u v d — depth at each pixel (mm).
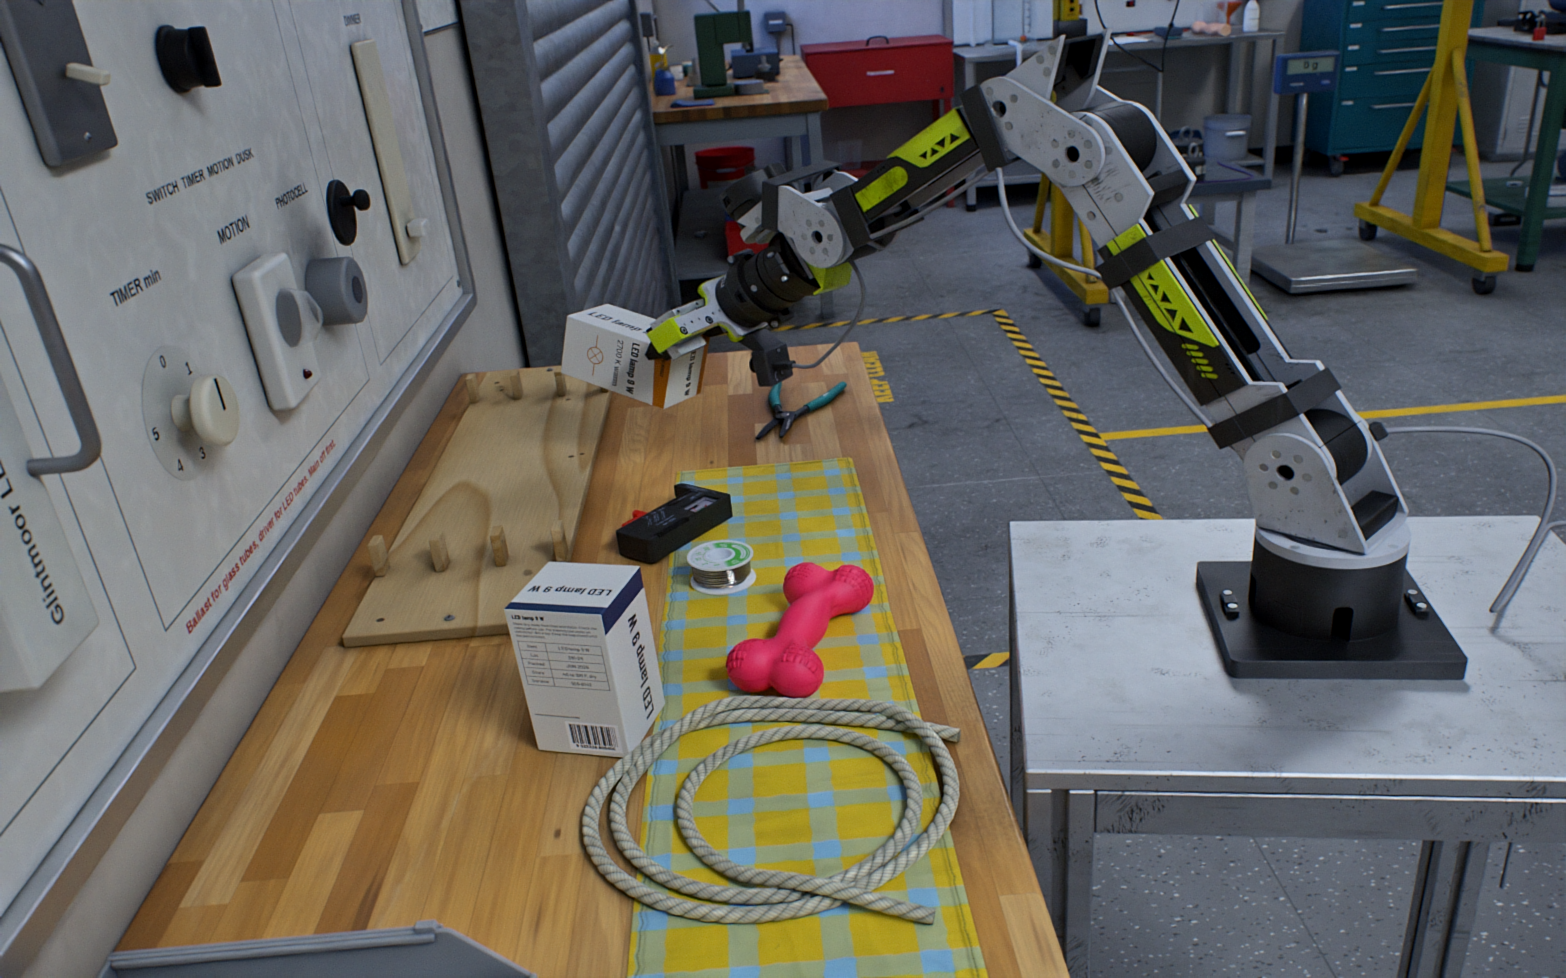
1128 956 1733
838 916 672
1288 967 1695
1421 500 2963
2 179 607
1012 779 1129
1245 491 3075
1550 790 707
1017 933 653
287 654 967
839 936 658
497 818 769
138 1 766
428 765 825
